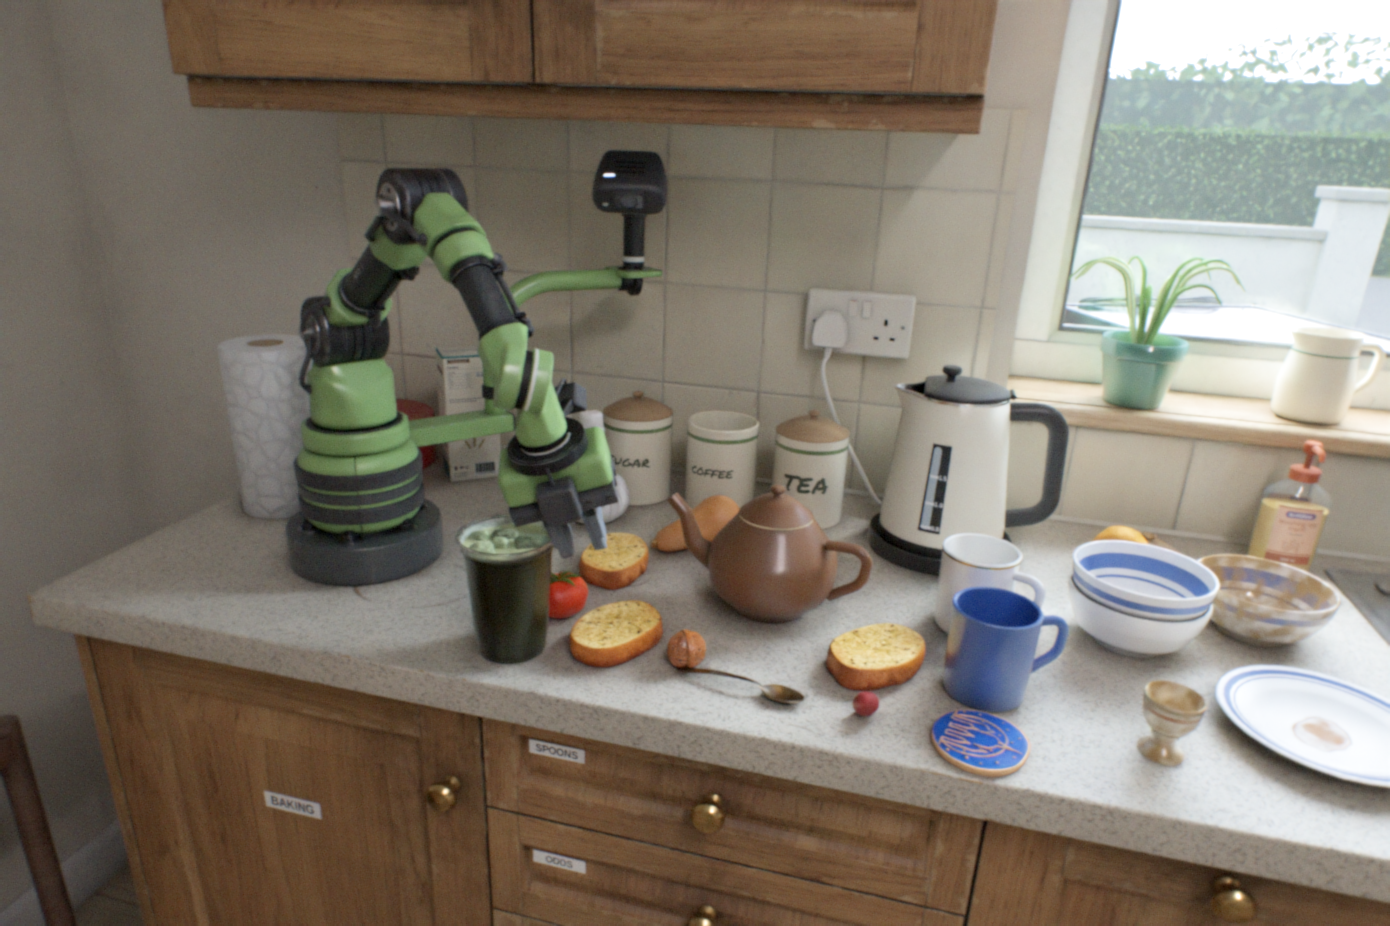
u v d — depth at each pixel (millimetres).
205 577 1030
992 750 774
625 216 1160
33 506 1528
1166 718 758
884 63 870
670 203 1281
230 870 1117
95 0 1416
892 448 1318
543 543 868
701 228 1281
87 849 1714
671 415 1265
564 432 762
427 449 1381
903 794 771
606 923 975
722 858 901
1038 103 1126
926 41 854
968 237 1193
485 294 740
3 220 1418
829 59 881
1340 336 1187
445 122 1327
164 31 1403
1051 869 805
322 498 1005
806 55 885
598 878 958
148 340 1618
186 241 1525
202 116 1436
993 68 1125
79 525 1618
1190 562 965
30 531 1529
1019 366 1369
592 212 1315
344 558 1007
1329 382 1149
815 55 883
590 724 835
